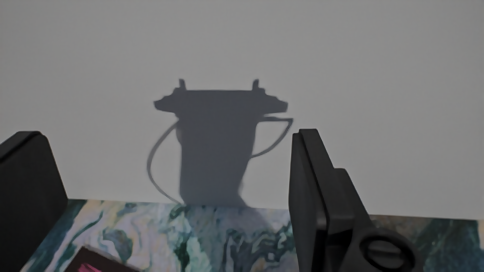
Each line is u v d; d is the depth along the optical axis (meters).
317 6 0.270
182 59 0.334
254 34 0.299
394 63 0.303
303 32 0.291
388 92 0.331
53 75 0.379
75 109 0.424
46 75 0.381
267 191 0.524
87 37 0.329
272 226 0.549
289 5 0.273
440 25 0.269
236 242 0.540
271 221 0.555
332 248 0.064
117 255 0.557
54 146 0.504
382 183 0.462
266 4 0.275
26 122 0.463
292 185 0.097
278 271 0.498
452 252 0.479
